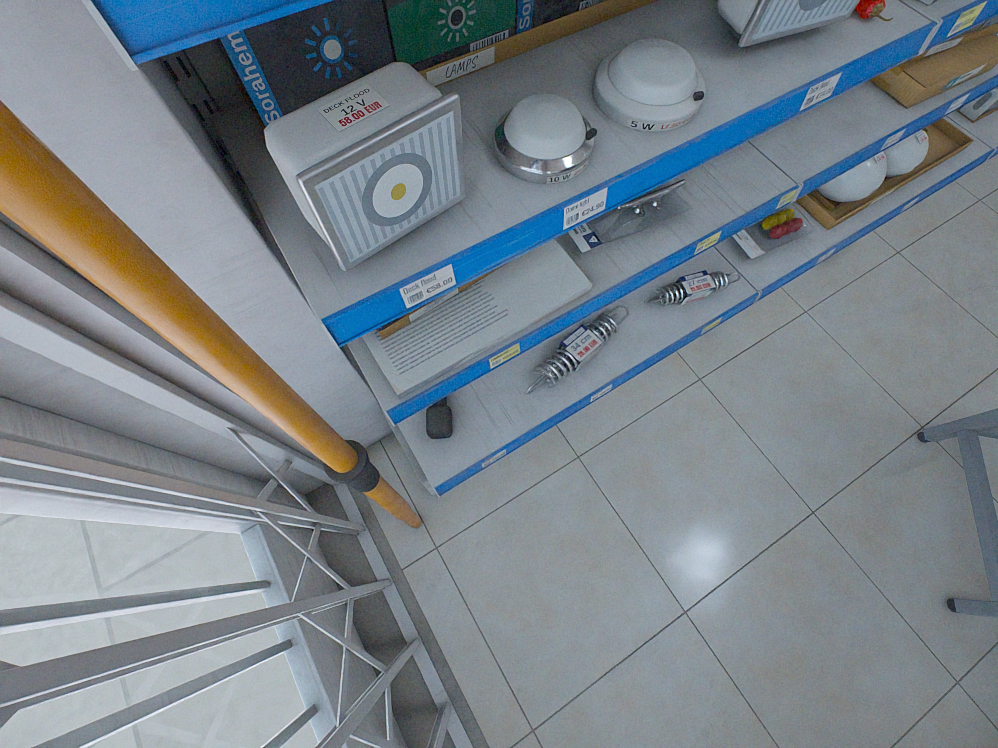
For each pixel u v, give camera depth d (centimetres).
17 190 23.0
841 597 108.9
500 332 74.7
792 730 98.6
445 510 115.6
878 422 126.2
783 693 101.2
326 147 34.6
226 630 39.9
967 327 138.4
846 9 58.1
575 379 103.1
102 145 34.3
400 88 37.2
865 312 140.1
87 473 34.3
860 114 99.3
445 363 72.4
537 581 109.5
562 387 102.3
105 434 55.2
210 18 20.0
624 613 107.0
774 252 117.7
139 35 19.3
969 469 109.0
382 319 47.2
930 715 100.0
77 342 41.5
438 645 104.0
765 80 58.0
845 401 128.5
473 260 48.1
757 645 104.7
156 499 43.7
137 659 29.6
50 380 45.6
